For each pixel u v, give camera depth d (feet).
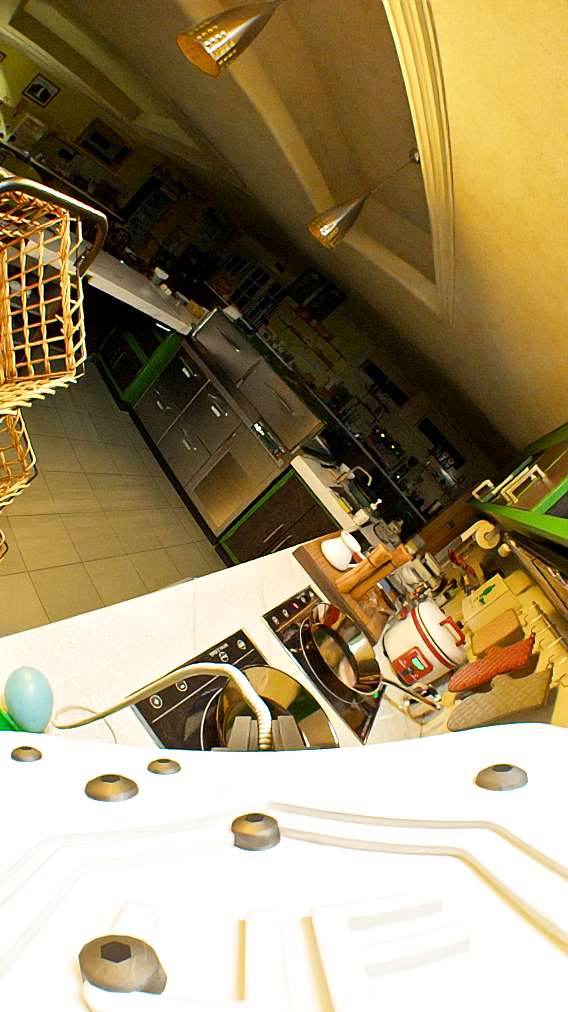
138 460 8.264
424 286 6.135
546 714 2.026
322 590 3.756
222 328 8.065
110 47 4.002
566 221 2.027
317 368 23.729
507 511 3.185
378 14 1.901
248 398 7.811
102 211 17.004
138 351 8.646
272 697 2.076
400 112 3.576
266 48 2.934
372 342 22.268
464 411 16.159
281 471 7.473
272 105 3.640
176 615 2.047
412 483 20.965
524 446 8.120
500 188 2.324
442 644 3.446
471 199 2.790
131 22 2.350
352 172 6.155
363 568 3.721
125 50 3.995
